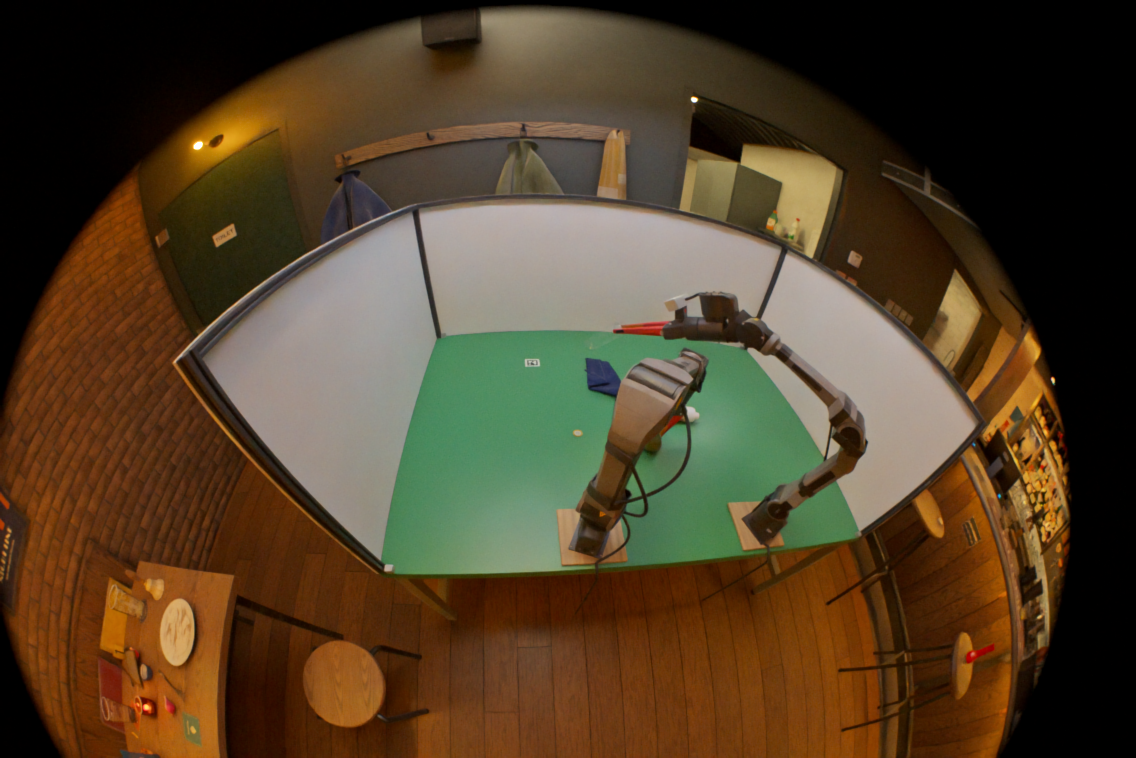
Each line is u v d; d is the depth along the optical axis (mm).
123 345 573
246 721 977
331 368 510
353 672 811
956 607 629
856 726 806
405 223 717
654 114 441
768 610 1311
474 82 323
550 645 1283
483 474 872
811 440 970
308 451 462
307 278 370
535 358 1161
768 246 788
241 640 1209
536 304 1167
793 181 992
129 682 393
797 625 1252
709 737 1023
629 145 619
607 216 809
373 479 723
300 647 1230
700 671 1190
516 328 1270
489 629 1319
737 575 1417
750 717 1045
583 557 738
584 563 731
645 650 1257
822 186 761
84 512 498
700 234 822
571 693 1173
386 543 766
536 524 793
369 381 679
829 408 428
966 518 631
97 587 520
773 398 1089
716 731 1034
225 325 224
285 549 1499
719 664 1198
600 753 1030
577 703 1150
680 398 424
